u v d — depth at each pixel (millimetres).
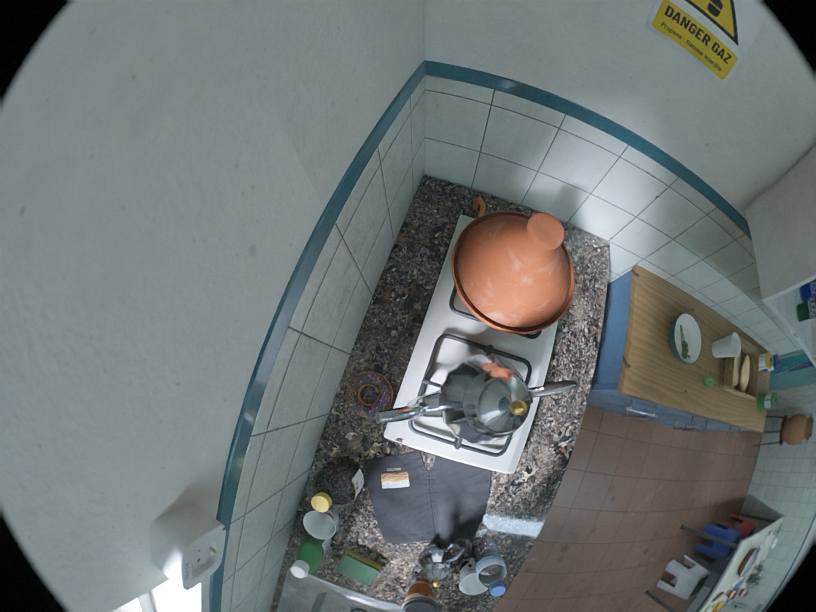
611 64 290
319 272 378
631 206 571
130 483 117
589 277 710
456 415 407
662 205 507
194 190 147
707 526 1047
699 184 384
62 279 65
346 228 415
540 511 558
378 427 625
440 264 721
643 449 1359
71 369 75
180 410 182
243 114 157
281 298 312
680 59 192
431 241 738
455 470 594
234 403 266
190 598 171
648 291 739
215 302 206
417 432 543
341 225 394
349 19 195
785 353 553
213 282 197
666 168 412
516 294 479
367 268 586
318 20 162
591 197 617
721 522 1032
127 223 103
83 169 59
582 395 631
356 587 506
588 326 675
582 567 1157
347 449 611
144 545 113
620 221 639
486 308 518
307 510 568
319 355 472
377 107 360
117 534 85
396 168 535
